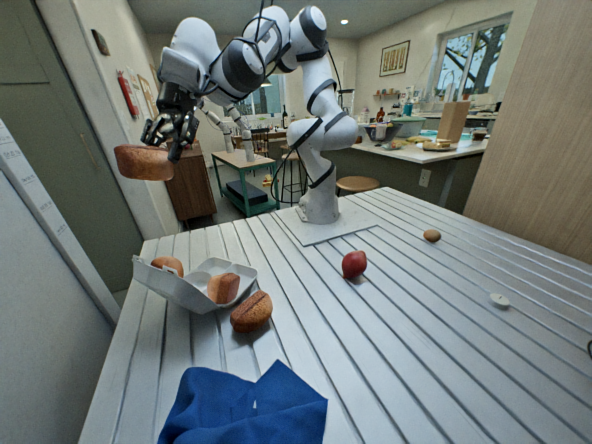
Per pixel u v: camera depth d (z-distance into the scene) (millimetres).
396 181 1793
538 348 440
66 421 502
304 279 652
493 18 3173
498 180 848
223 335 508
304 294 601
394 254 729
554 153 699
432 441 332
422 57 4108
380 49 4920
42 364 479
